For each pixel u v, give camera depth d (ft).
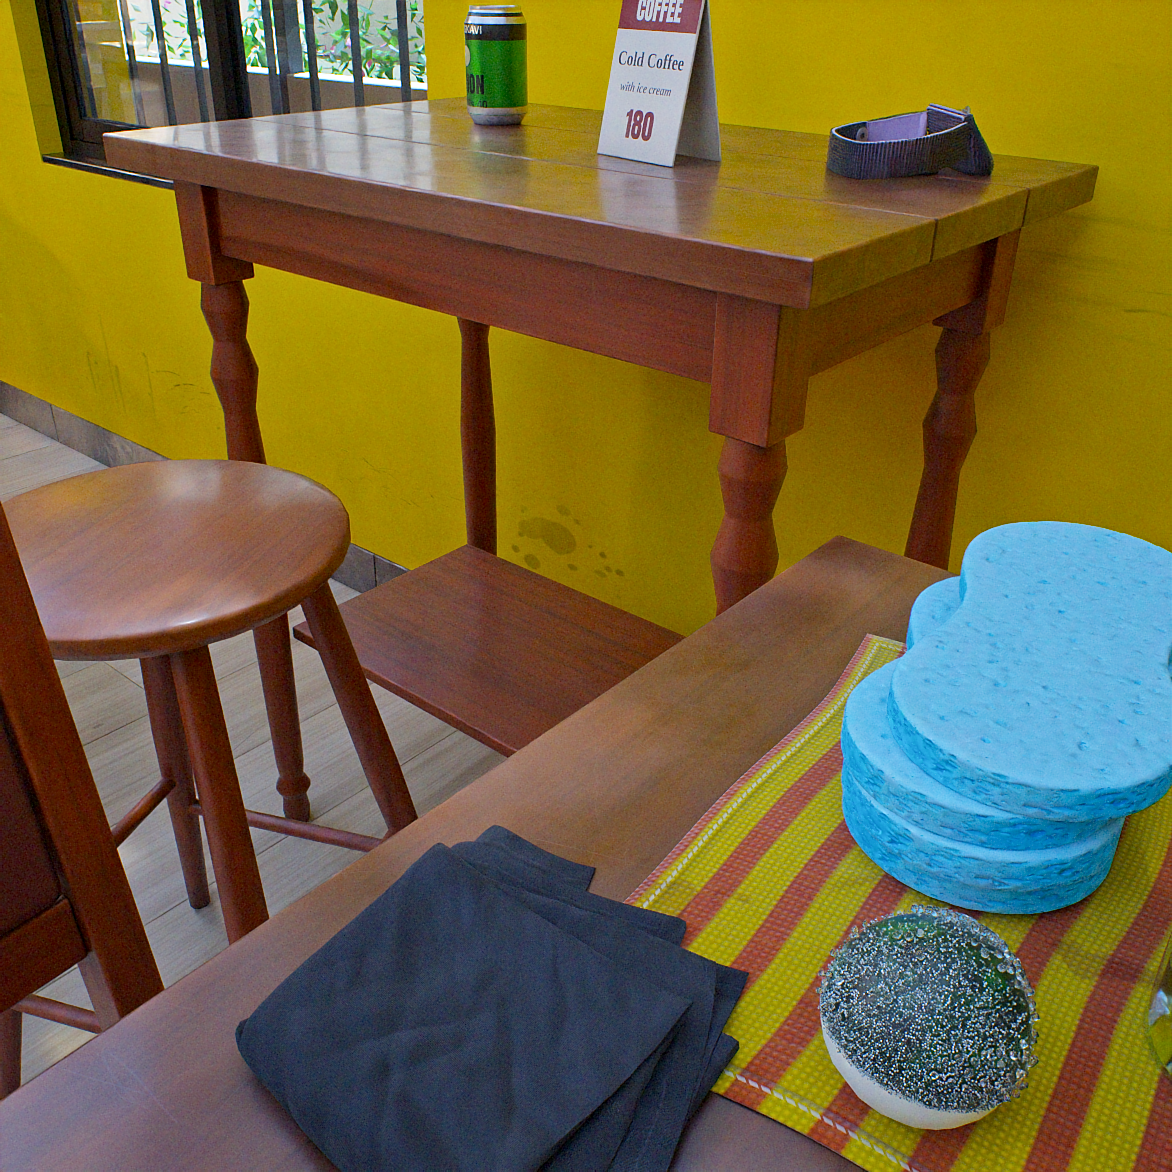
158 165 3.560
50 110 7.617
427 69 5.083
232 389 4.085
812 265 2.210
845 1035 1.014
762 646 1.810
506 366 5.450
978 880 1.239
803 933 1.269
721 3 4.049
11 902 1.995
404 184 2.890
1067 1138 1.046
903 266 2.523
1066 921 1.288
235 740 5.665
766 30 3.976
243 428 4.181
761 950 1.247
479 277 3.074
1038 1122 1.060
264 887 4.768
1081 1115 1.068
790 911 1.299
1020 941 1.261
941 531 3.829
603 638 4.693
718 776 1.519
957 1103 0.973
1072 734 1.254
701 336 2.667
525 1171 0.939
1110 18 3.275
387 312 5.880
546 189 2.847
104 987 2.193
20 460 8.789
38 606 2.672
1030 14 3.409
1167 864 1.372
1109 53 3.310
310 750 5.602
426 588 5.050
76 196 7.541
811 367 2.739
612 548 5.431
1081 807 1.182
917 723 1.273
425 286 3.228
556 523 5.625
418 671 4.459
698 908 1.299
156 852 4.946
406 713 5.888
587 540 5.524
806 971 1.221
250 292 6.622
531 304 2.985
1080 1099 1.083
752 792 1.482
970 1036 0.967
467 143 3.564
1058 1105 1.077
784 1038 1.141
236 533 3.033
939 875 1.258
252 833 5.063
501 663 4.517
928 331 3.994
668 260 2.424
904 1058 0.973
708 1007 1.140
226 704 5.938
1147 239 3.427
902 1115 1.000
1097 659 1.399
